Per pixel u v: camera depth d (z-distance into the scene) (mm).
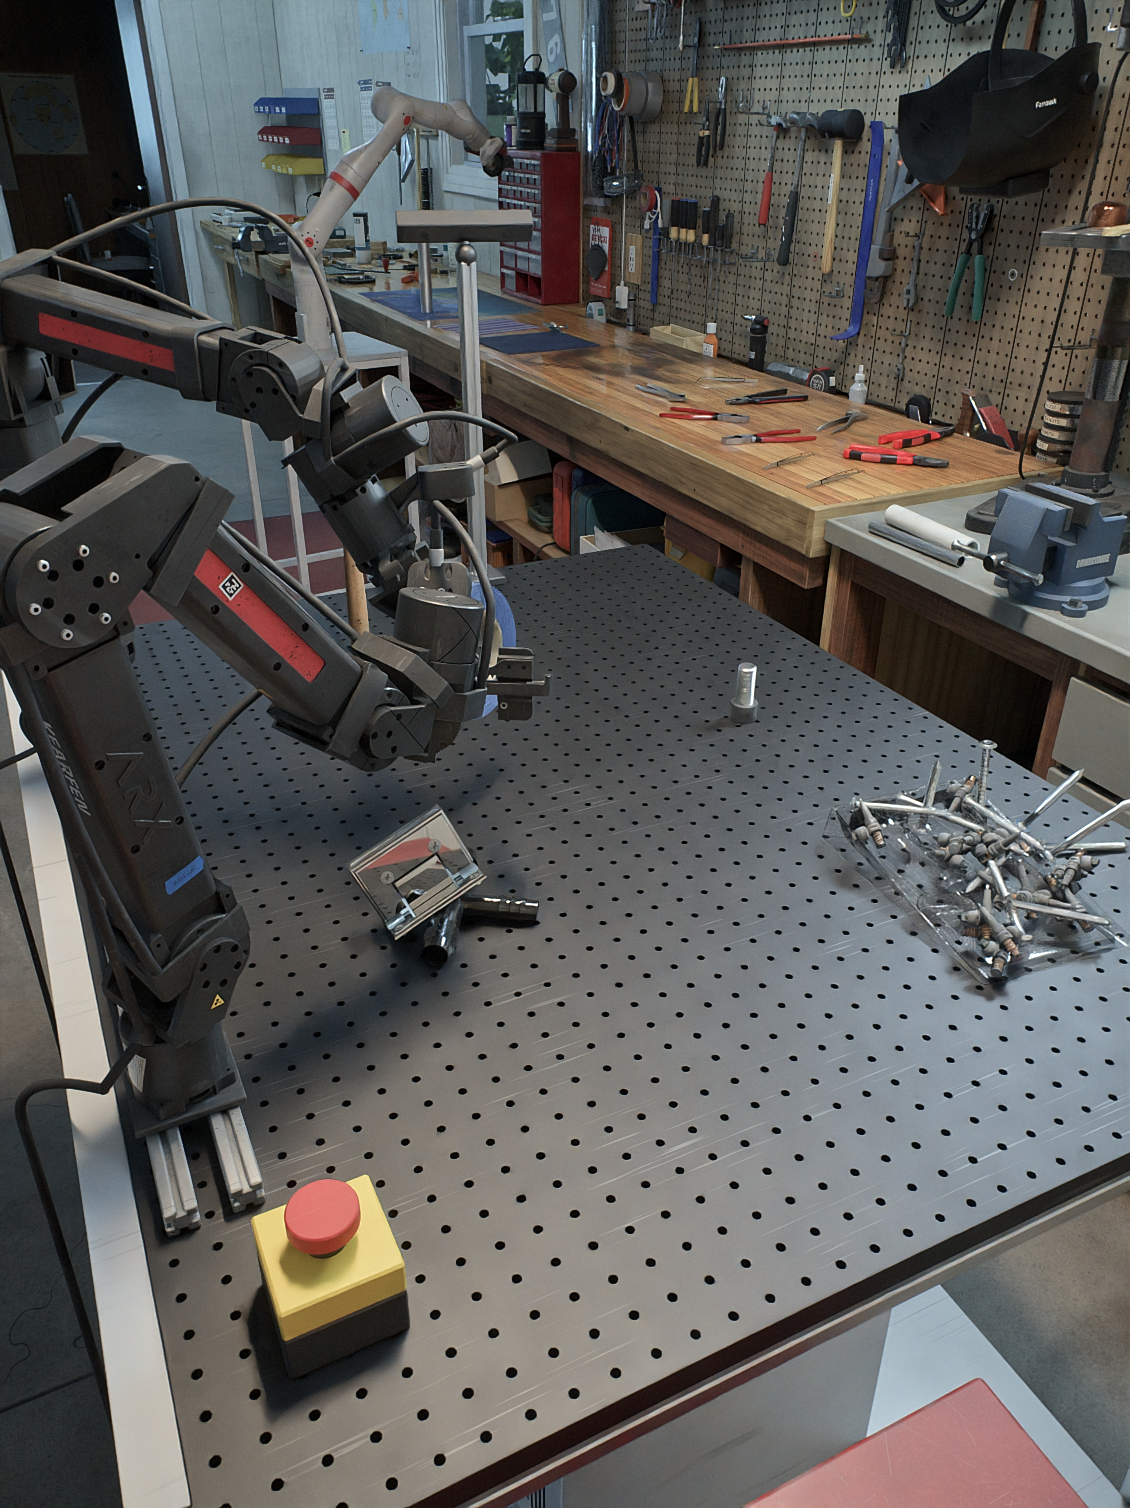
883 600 2077
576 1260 687
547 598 1619
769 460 2258
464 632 813
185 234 7003
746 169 3072
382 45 5305
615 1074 818
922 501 2082
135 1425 607
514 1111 788
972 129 1981
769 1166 748
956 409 2578
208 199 1008
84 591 567
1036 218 2291
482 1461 587
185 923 708
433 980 905
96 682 605
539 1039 848
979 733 2424
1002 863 997
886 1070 823
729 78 3059
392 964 924
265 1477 581
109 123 9539
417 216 1427
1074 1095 805
